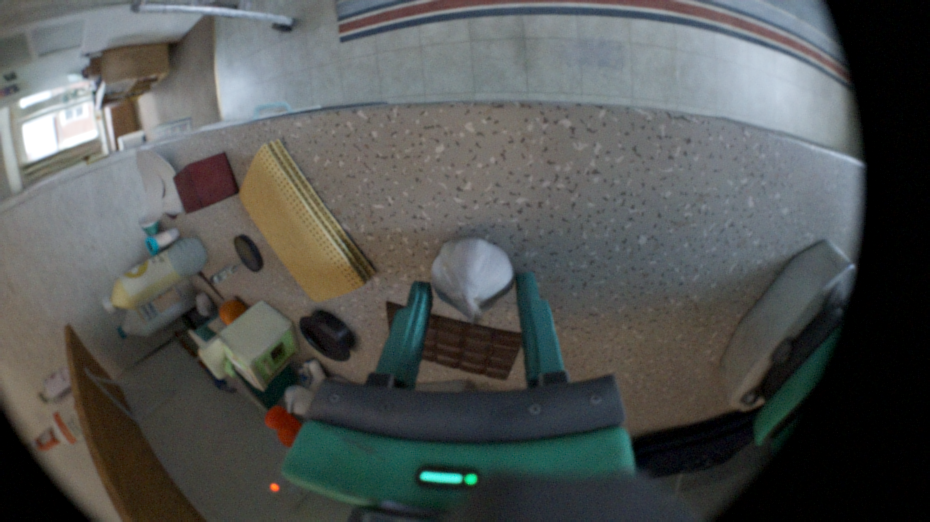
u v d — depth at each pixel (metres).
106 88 1.362
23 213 0.204
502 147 0.147
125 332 0.392
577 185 0.135
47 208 0.277
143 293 0.379
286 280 0.296
